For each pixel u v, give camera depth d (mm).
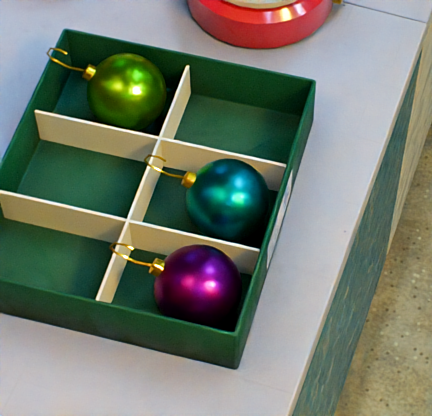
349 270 995
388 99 1012
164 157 958
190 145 938
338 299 974
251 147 979
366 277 1177
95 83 951
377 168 986
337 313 997
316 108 1006
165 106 1002
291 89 972
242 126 991
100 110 952
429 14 1065
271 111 999
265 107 999
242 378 871
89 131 957
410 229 1475
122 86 941
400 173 1229
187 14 1063
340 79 1024
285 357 880
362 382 1363
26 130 946
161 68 993
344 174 970
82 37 988
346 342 1161
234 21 1015
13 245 927
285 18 1014
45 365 876
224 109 1000
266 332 891
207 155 942
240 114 997
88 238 931
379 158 981
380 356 1381
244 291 906
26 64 1031
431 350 1385
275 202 895
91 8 1066
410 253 1456
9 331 891
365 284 1189
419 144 1377
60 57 987
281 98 984
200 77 989
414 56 1039
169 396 863
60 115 953
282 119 995
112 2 1070
